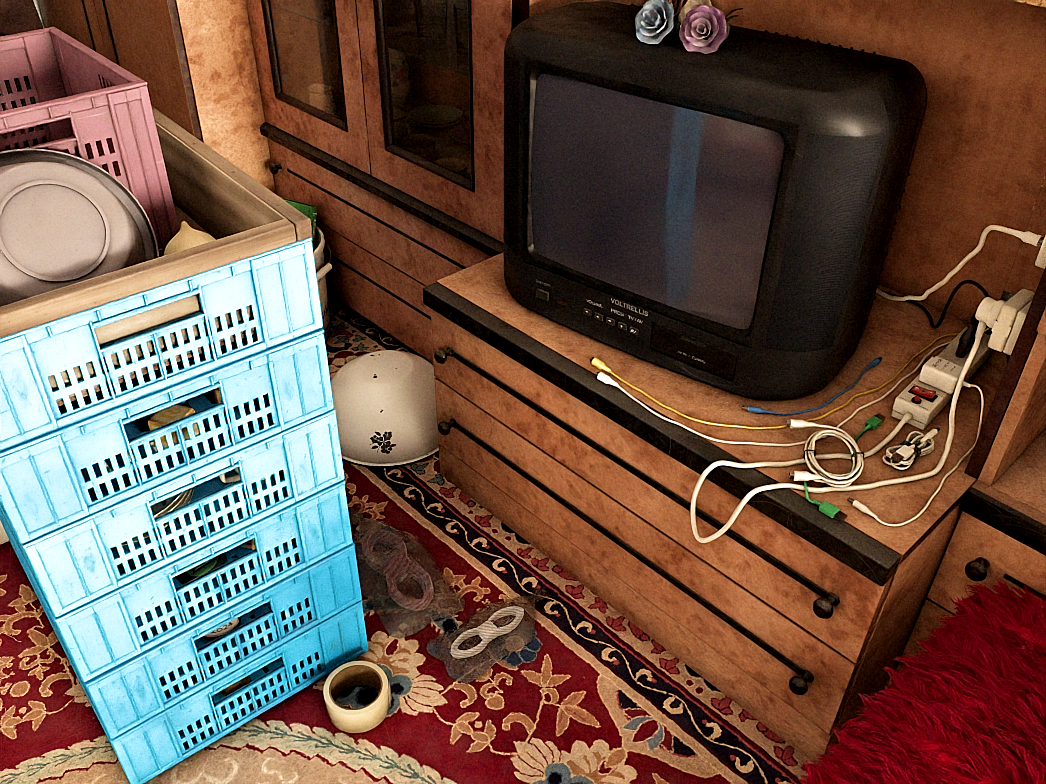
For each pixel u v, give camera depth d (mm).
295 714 1430
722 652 1421
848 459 1247
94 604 1112
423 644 1542
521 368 1511
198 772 1349
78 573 1076
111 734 1230
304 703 1446
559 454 1531
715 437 1283
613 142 1285
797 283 1225
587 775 1352
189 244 1137
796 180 1145
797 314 1252
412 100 2388
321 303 2215
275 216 1070
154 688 1241
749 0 1594
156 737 1293
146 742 1285
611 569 1557
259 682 1378
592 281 1434
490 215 1734
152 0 2015
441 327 1644
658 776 1352
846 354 1381
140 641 1193
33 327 903
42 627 1559
